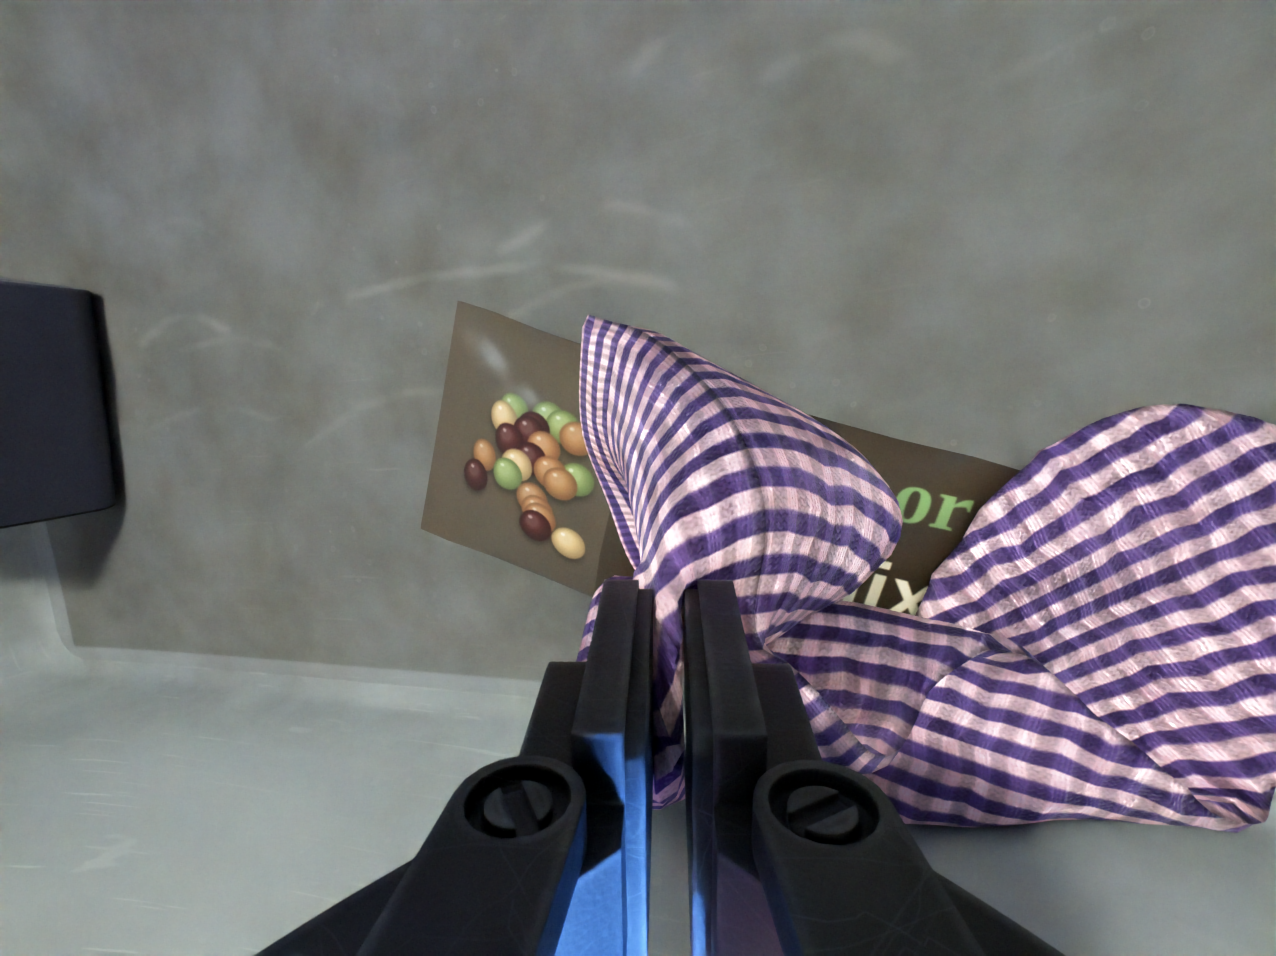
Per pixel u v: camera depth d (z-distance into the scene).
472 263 0.213
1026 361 0.162
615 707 0.074
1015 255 0.160
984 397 0.167
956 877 0.154
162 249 0.261
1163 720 0.160
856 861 0.058
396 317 0.227
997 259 0.161
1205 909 0.146
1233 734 0.156
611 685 0.078
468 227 0.212
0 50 0.267
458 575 0.236
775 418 0.123
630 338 0.152
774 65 0.172
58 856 0.211
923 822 0.163
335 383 0.242
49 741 0.272
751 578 0.110
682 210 0.186
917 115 0.162
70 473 0.273
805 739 0.082
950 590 0.159
